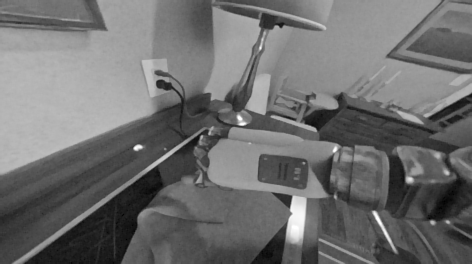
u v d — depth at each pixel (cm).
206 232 22.5
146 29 28.7
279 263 21.1
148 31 29.2
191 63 45.2
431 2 104.2
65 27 17.5
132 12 25.3
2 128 19.9
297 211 28.2
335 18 127.5
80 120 27.6
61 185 27.2
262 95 98.6
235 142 14.6
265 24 33.0
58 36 19.7
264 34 35.1
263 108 114.5
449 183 7.9
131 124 38.3
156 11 28.4
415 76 132.9
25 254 17.7
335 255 93.7
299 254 22.6
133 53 29.1
